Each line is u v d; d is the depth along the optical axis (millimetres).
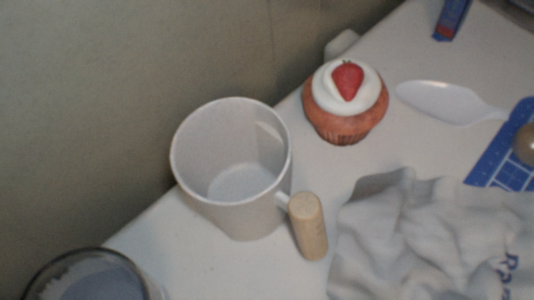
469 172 395
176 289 371
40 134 393
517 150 392
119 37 384
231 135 377
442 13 444
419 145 415
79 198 488
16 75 339
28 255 491
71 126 413
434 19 485
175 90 481
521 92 432
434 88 436
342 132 378
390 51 469
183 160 342
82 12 344
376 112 377
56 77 366
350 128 375
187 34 438
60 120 399
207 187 401
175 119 514
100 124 437
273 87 622
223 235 389
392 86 448
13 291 514
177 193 412
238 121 360
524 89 434
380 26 488
